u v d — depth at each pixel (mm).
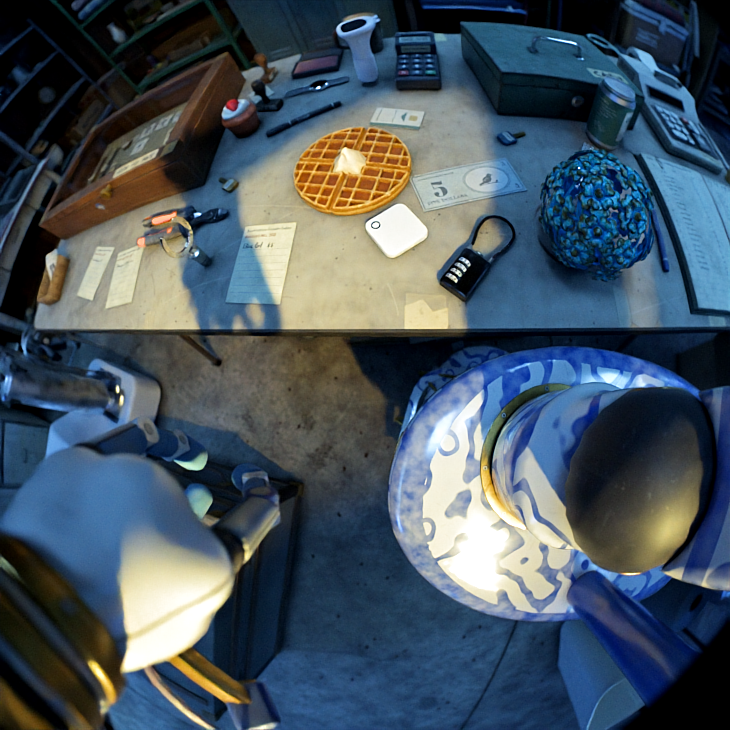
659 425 77
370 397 1047
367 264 377
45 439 1380
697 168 209
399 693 595
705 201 190
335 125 474
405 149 392
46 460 76
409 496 289
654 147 259
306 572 913
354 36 366
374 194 388
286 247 421
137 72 1953
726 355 336
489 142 371
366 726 532
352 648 747
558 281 291
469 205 355
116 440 119
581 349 271
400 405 1006
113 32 1209
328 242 404
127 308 504
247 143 534
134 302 501
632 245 224
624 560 65
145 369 1419
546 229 272
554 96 302
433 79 410
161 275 495
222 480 858
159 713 714
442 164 385
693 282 195
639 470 75
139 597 51
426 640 683
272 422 1132
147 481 80
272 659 735
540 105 329
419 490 286
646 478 70
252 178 493
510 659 522
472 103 402
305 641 805
